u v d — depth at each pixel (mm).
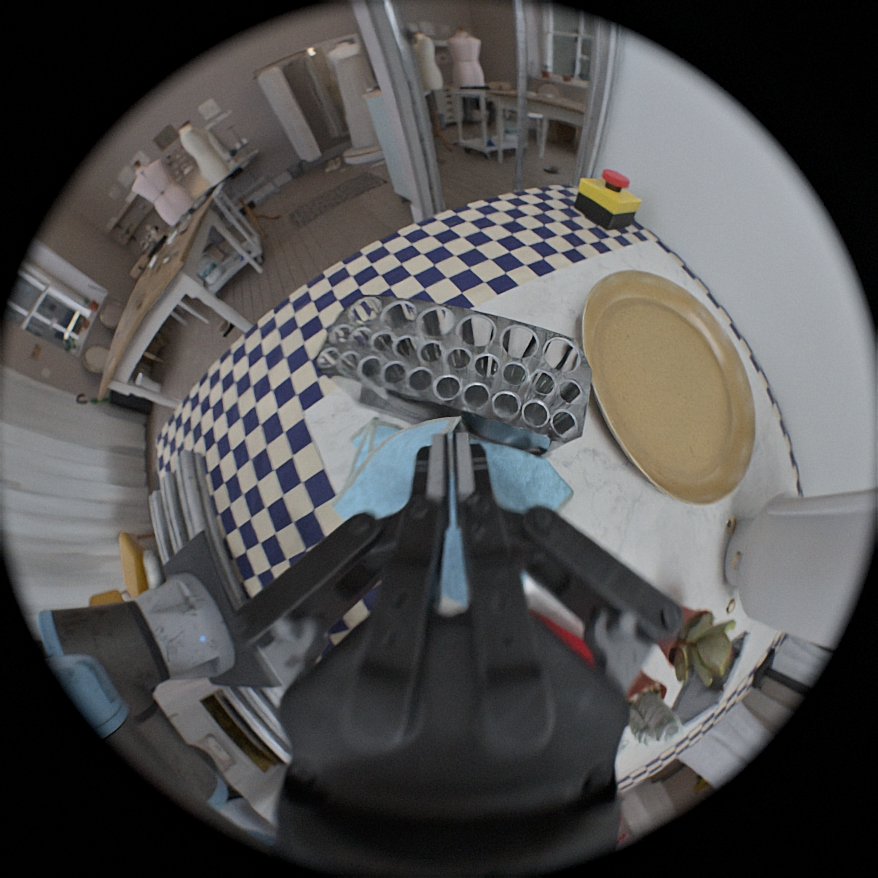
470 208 255
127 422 1100
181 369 1365
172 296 506
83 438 609
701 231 137
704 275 180
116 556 623
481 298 219
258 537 203
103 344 878
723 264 138
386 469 155
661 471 158
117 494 837
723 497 121
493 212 248
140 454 1225
